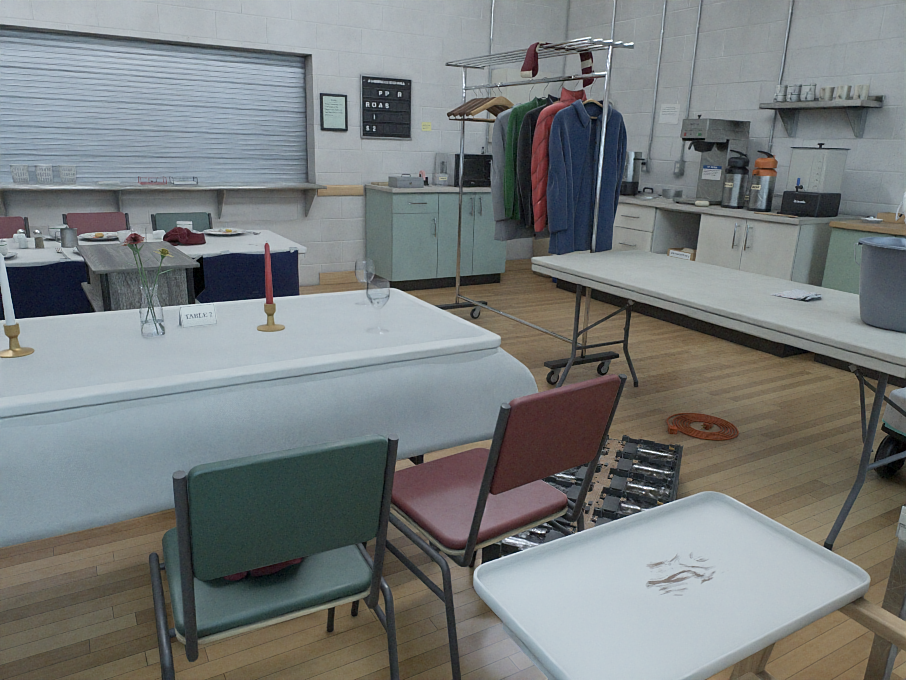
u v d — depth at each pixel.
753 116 5.071
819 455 2.985
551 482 2.380
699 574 0.911
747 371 4.101
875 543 2.319
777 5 4.807
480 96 6.450
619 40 6.149
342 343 1.814
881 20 4.228
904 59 4.141
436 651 1.760
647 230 5.193
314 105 5.691
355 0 5.634
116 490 1.497
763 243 4.345
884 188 4.328
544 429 1.353
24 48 4.784
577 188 3.656
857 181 4.468
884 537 2.358
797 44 4.713
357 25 5.696
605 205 3.728
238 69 5.518
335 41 5.640
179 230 3.393
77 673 1.650
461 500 1.621
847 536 2.356
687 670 0.743
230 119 5.602
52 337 1.807
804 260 4.240
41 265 2.869
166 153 5.435
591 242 3.636
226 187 5.232
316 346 1.780
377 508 1.165
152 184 5.165
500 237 4.125
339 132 5.857
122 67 5.110
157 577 1.356
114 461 1.477
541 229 3.696
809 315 2.346
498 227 4.119
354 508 1.140
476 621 1.875
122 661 1.692
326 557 1.383
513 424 1.284
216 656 1.718
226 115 5.578
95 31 4.790
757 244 4.383
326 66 5.656
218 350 1.741
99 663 1.683
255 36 5.322
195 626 1.119
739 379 3.951
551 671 0.730
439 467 1.783
